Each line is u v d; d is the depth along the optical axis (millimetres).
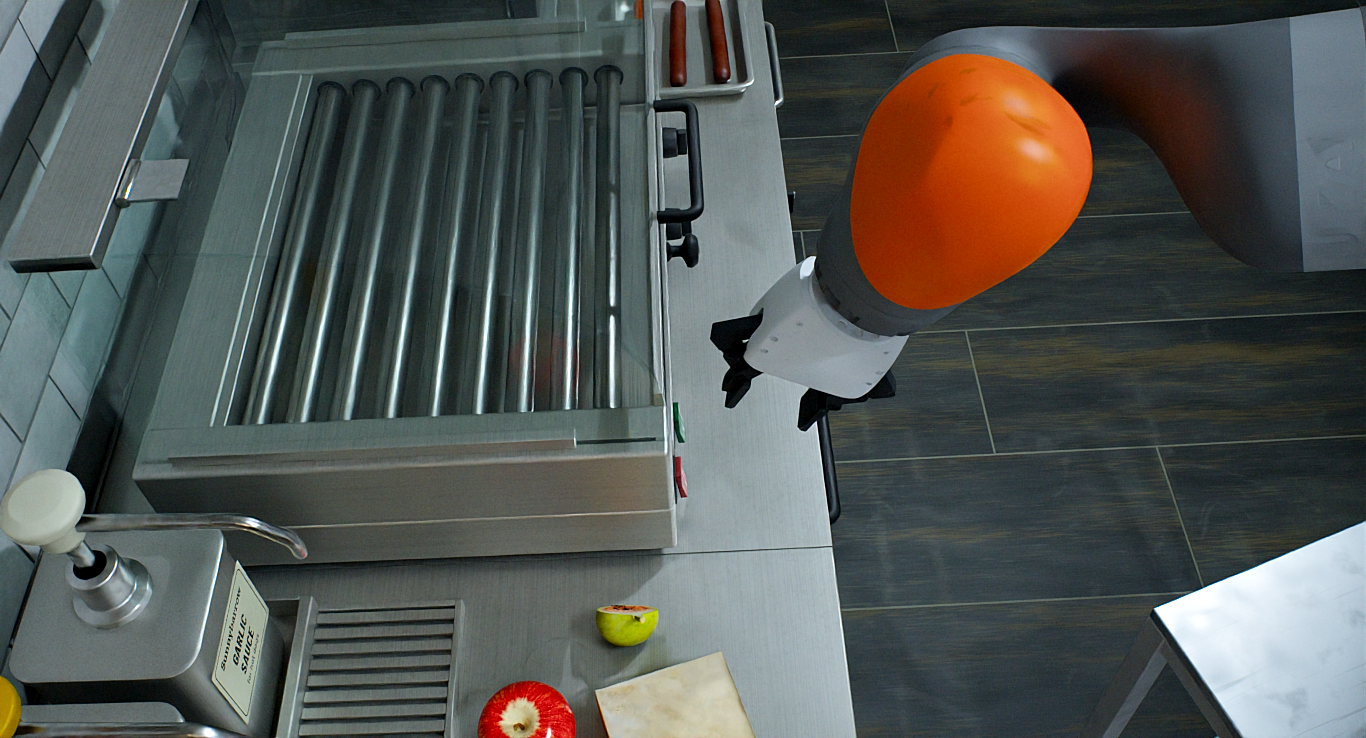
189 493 1001
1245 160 601
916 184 665
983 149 642
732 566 1093
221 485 993
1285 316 2452
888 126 691
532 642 1056
